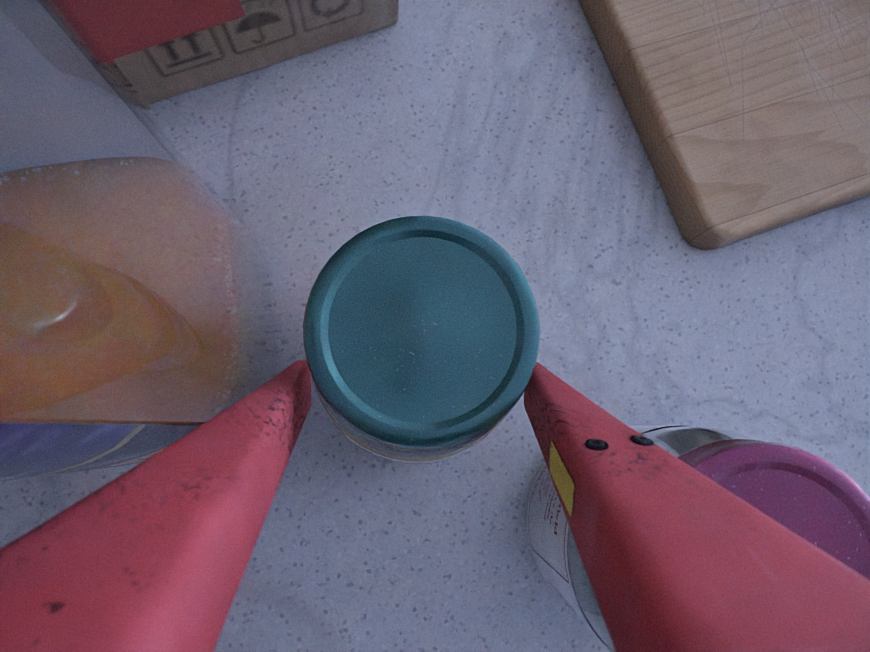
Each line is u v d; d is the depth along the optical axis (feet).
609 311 0.827
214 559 0.292
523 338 0.482
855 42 0.847
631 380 0.812
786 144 0.810
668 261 0.845
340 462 0.767
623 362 0.815
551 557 0.616
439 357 0.476
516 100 0.873
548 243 0.838
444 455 0.602
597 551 0.327
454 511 0.766
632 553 0.288
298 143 0.838
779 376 0.827
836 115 0.824
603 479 0.349
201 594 0.273
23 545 0.276
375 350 0.476
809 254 0.863
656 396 0.810
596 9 0.863
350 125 0.848
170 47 0.741
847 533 0.440
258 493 0.372
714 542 0.289
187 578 0.266
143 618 0.237
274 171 0.828
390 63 0.869
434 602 0.745
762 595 0.253
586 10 0.890
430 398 0.472
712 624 0.238
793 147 0.810
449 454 0.606
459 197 0.840
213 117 0.836
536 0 0.904
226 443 0.381
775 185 0.798
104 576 0.256
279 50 0.826
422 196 0.837
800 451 0.446
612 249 0.843
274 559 0.741
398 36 0.878
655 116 0.812
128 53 0.718
